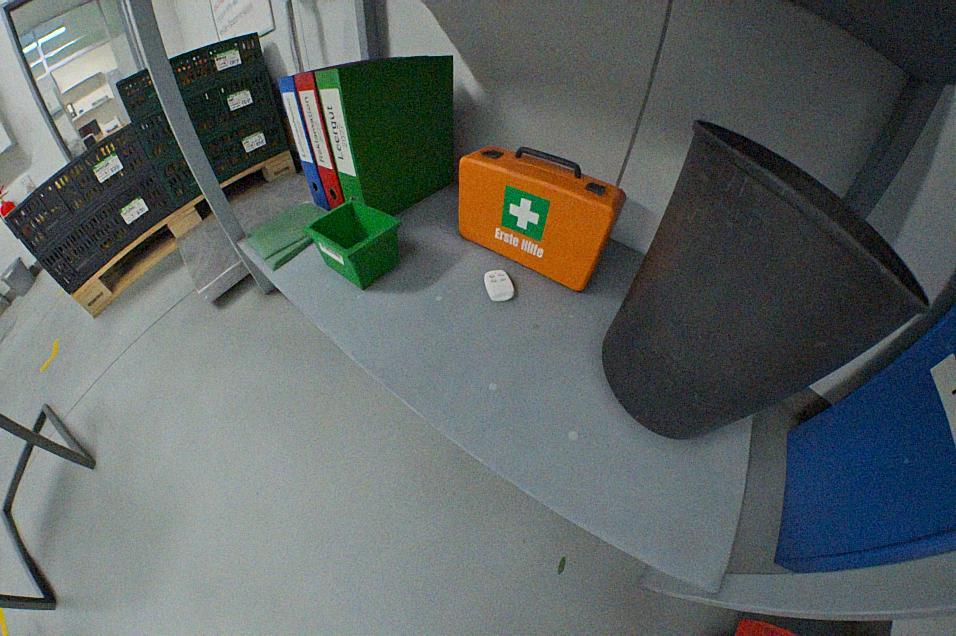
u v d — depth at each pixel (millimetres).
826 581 71
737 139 214
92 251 552
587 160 516
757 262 133
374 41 547
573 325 421
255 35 675
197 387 514
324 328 407
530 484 280
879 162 128
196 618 220
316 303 439
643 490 268
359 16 484
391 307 436
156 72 234
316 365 574
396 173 532
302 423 491
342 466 447
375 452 468
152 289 722
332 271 488
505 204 436
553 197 376
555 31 370
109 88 2011
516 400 344
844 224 153
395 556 359
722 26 209
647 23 277
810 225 92
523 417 330
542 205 396
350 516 394
